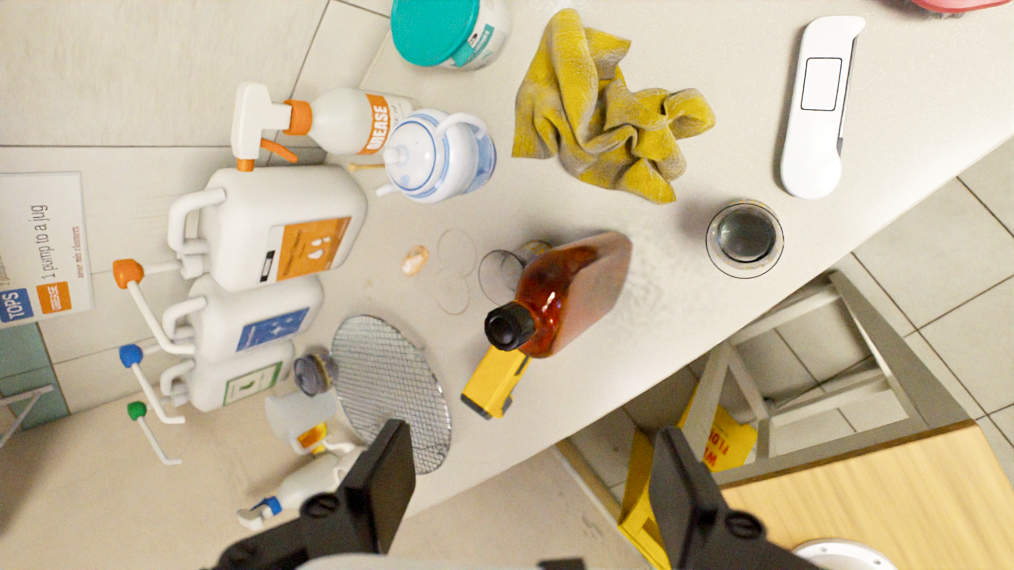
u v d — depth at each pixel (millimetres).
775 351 1128
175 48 383
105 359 686
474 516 1190
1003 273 782
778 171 338
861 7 273
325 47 508
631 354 460
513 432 586
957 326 854
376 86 590
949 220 826
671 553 107
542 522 1313
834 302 1012
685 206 393
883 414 985
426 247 600
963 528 325
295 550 88
